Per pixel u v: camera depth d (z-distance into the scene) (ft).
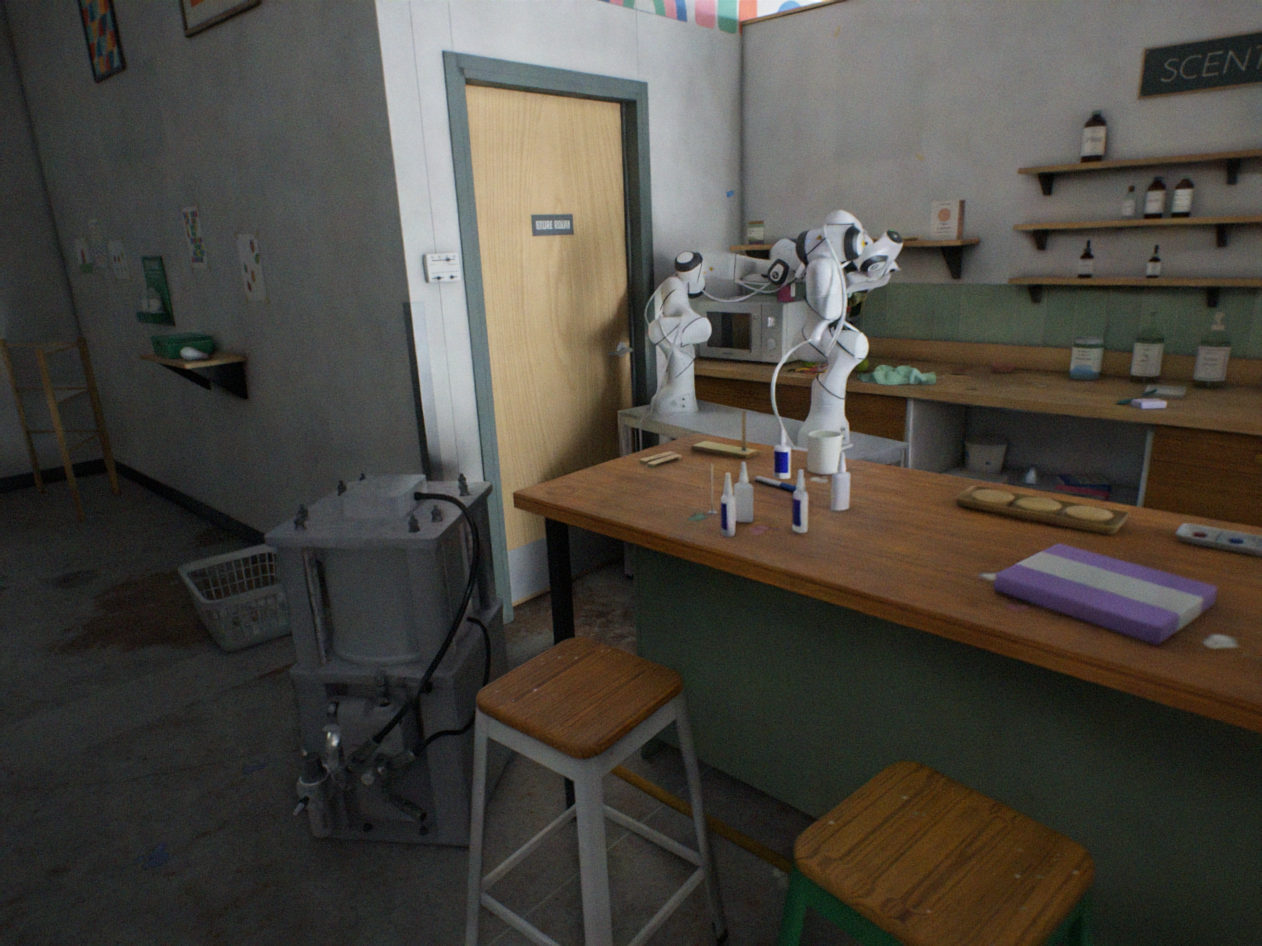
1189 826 4.573
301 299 10.635
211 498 14.887
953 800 3.962
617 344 11.764
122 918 6.195
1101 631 3.776
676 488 6.147
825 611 5.933
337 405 10.652
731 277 11.178
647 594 7.208
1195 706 3.335
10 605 11.898
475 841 5.307
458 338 9.444
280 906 6.246
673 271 12.051
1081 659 3.604
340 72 8.778
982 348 10.918
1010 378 10.019
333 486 11.305
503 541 10.417
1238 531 4.881
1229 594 4.086
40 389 16.800
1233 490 7.801
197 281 12.897
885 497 5.749
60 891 6.485
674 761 7.766
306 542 6.137
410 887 6.378
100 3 12.834
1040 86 9.787
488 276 9.904
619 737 4.649
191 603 11.710
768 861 5.534
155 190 13.194
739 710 6.771
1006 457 11.076
